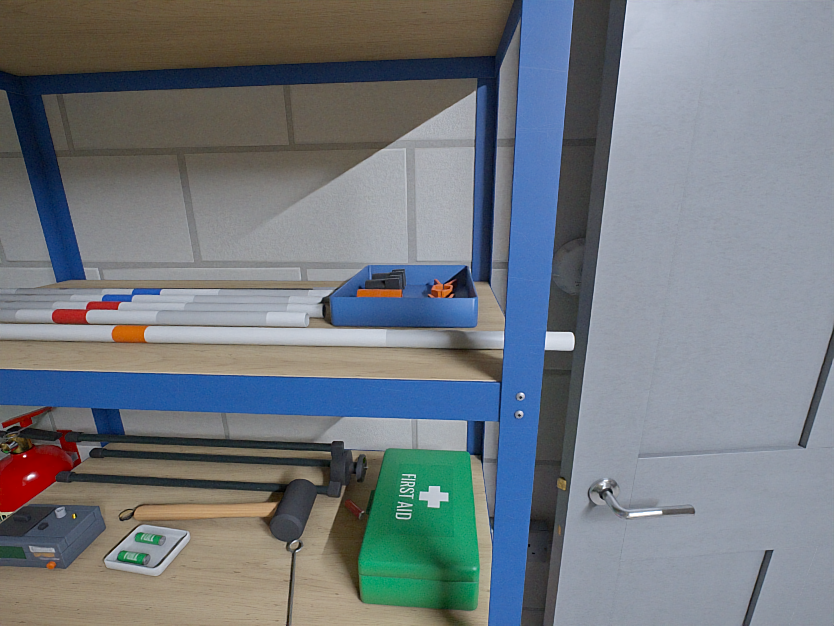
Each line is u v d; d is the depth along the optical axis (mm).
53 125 754
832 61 503
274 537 667
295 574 601
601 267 548
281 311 537
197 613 544
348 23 531
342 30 553
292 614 542
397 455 754
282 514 644
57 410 941
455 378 355
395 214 752
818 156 536
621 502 666
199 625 528
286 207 764
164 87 713
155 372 375
